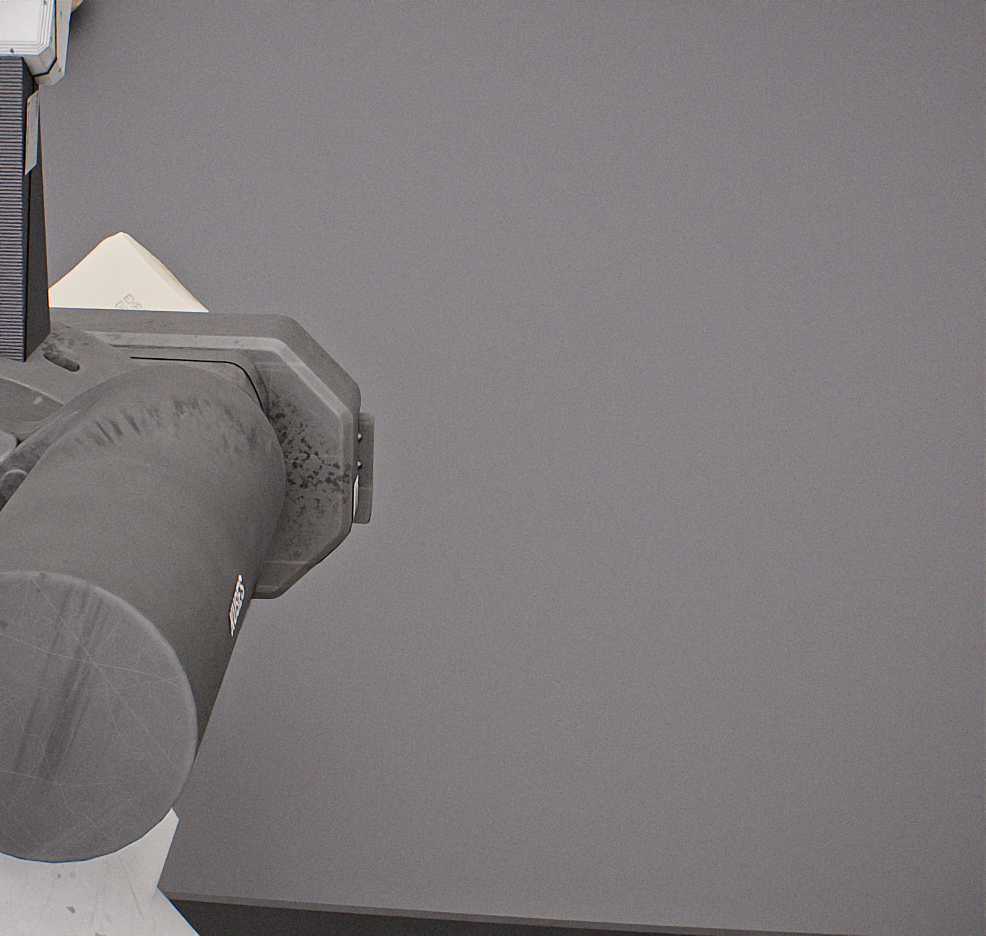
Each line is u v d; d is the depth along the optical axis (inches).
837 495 27.00
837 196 30.40
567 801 24.13
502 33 32.41
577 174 30.51
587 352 28.38
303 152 30.64
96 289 19.97
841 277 29.39
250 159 30.52
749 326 28.76
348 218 29.82
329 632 25.48
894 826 24.02
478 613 25.72
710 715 24.90
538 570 26.14
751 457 27.34
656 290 29.12
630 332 28.63
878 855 23.78
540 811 24.04
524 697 24.99
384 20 32.53
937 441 27.60
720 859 23.71
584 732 24.71
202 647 9.59
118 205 29.87
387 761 24.39
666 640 25.55
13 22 12.69
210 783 24.13
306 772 24.27
